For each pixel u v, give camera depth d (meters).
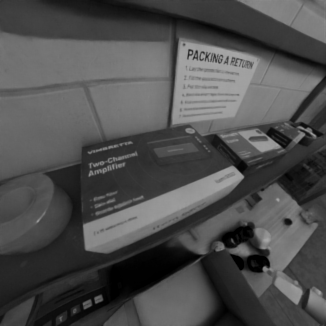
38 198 0.186
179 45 0.226
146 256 0.607
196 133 0.336
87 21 0.158
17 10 0.135
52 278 0.165
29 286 0.156
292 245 0.672
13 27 0.140
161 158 0.259
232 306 0.411
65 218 0.220
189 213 0.244
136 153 0.263
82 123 0.274
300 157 0.461
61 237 0.208
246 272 0.576
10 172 0.266
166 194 0.203
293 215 0.818
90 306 0.358
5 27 0.139
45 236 0.182
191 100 0.342
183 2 0.158
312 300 0.313
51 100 0.211
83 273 0.181
